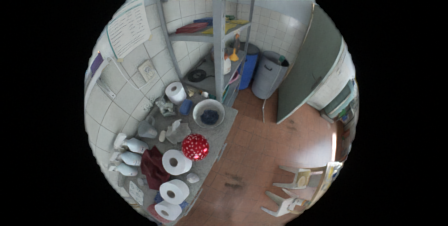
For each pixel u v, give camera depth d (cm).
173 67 56.8
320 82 52.7
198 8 44.8
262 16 89.9
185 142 31.6
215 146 45.5
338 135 100.0
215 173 102.2
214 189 88.2
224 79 69.2
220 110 53.8
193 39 34.6
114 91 22.6
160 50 40.6
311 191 49.3
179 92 52.8
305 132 127.1
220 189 88.4
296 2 39.3
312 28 52.7
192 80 67.7
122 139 24.1
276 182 86.8
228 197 80.6
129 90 31.4
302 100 82.5
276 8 68.1
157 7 21.1
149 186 27.3
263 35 115.8
